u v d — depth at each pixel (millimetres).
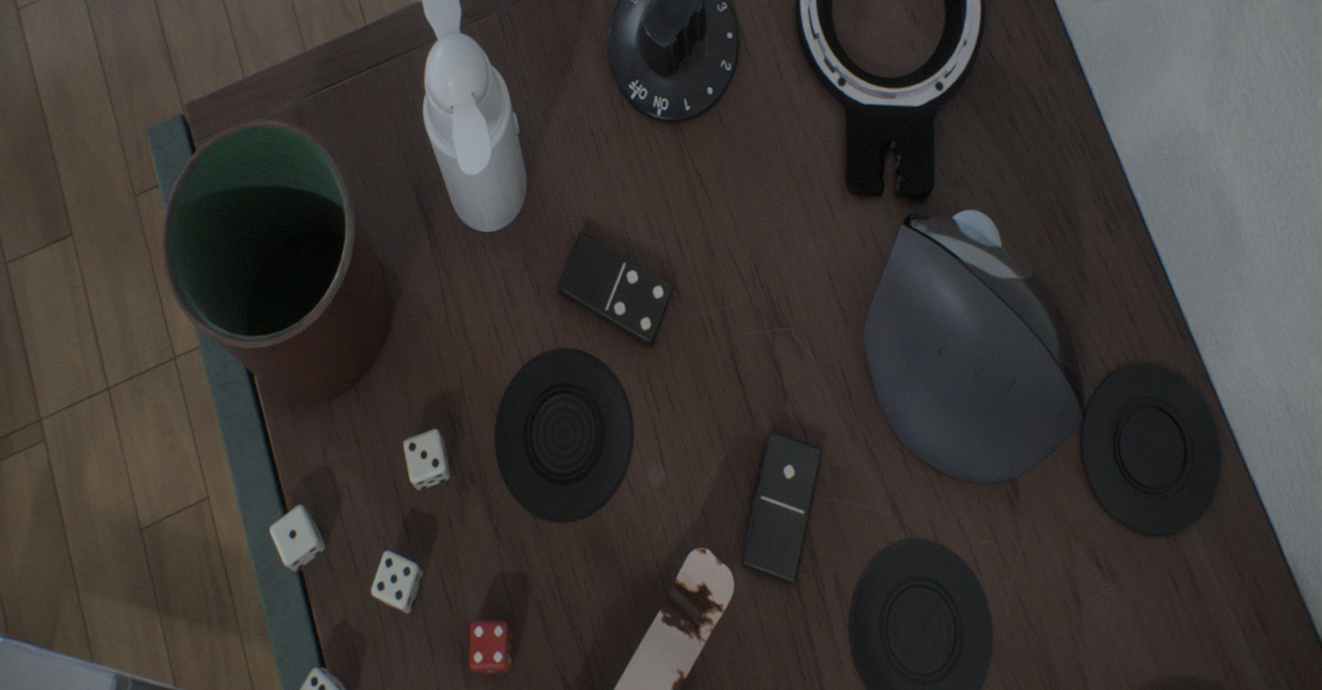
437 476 587
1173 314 616
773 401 607
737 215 626
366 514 596
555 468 598
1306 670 582
